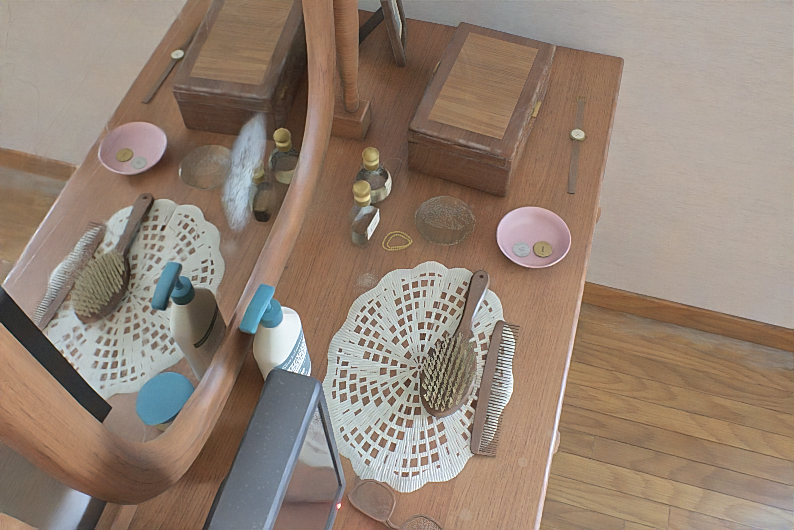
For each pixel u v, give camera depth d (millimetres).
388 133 1156
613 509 1638
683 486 1662
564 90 1199
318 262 1034
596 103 1184
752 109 1285
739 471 1678
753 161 1381
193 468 884
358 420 912
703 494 1652
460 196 1090
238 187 765
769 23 1144
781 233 1516
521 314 987
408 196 1091
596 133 1151
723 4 1140
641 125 1386
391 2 1138
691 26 1187
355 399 928
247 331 744
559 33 1269
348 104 1100
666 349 1839
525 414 915
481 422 905
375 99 1194
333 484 746
